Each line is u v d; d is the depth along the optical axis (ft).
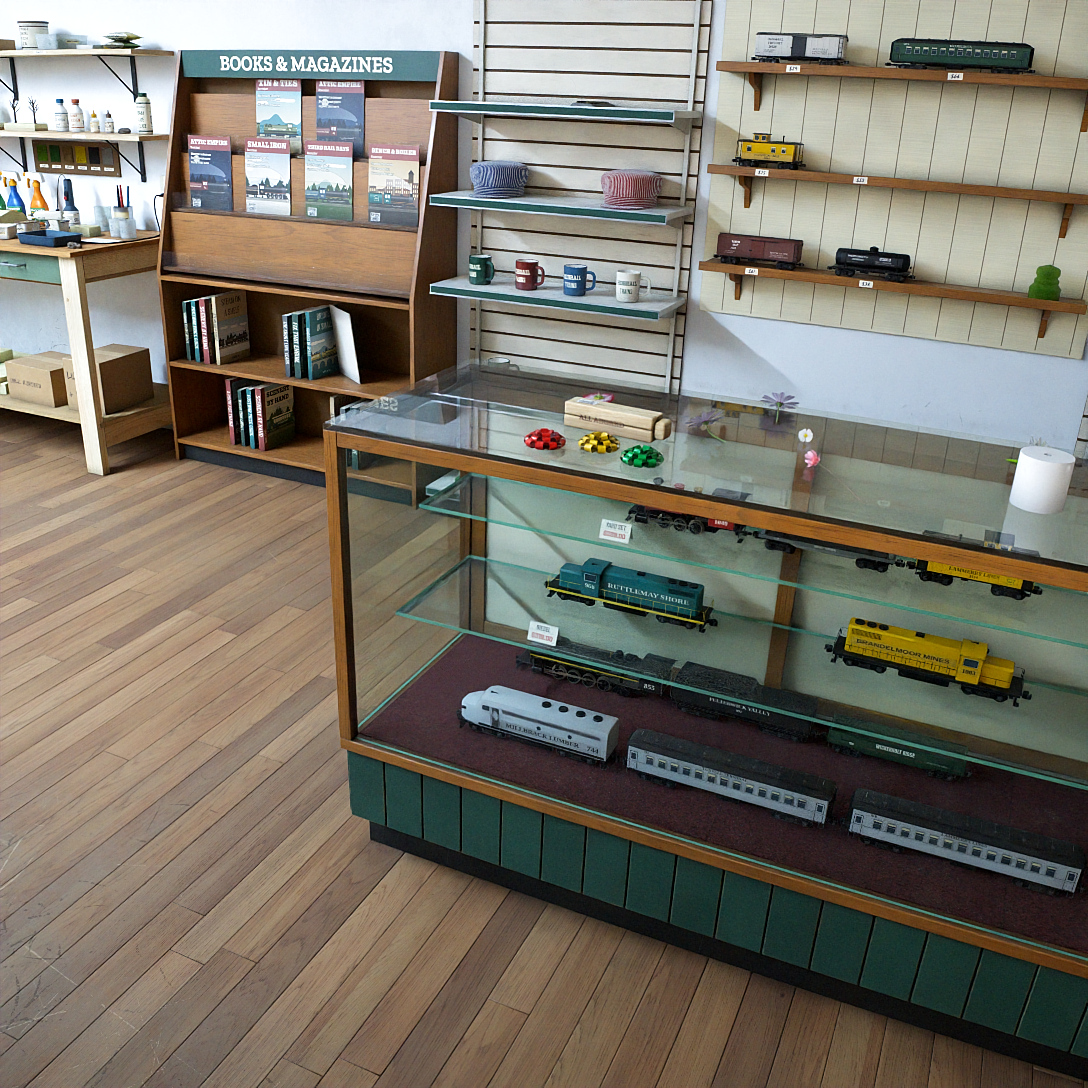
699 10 10.371
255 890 6.763
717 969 6.284
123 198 14.442
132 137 13.032
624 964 6.301
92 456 13.641
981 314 10.350
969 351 10.562
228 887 6.777
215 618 10.177
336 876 6.921
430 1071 5.544
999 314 10.278
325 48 12.330
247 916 6.545
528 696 6.675
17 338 16.366
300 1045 5.660
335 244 12.333
